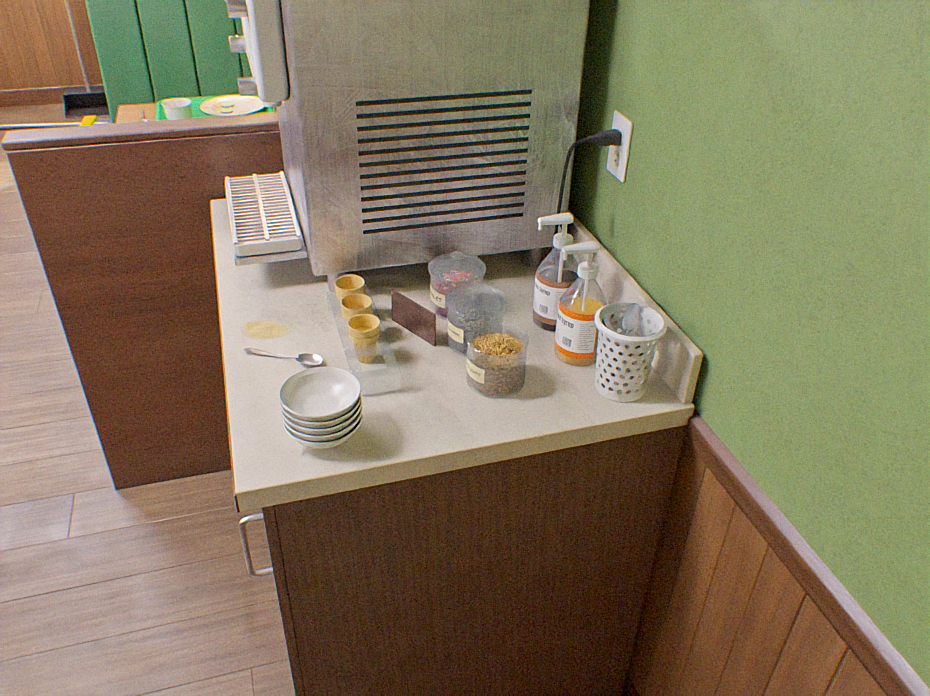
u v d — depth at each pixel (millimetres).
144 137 1806
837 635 1053
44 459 2438
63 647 1909
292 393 1190
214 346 2164
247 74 3446
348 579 1305
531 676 1645
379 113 1357
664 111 1283
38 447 2482
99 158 1803
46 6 4836
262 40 1312
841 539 1024
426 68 1338
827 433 1020
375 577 1322
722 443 1259
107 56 3259
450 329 1391
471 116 1410
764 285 1100
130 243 1935
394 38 1295
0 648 1902
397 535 1280
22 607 1998
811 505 1072
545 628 1560
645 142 1356
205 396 2246
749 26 1049
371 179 1421
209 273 2040
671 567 1488
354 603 1344
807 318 1024
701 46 1159
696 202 1233
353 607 1349
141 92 3354
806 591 1092
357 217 1455
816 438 1042
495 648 1547
